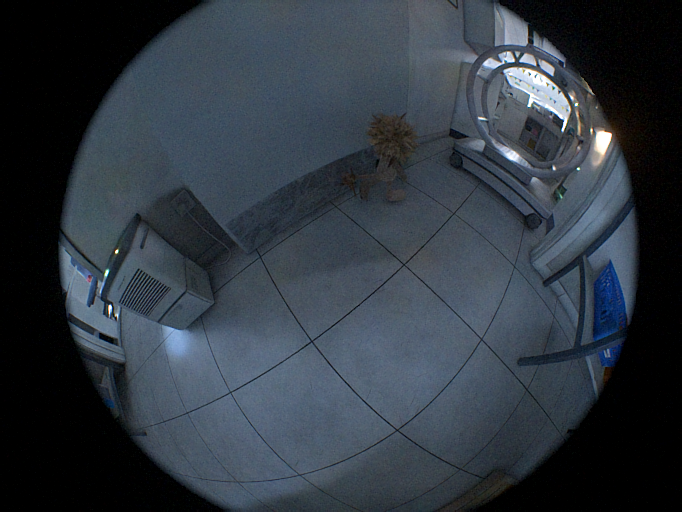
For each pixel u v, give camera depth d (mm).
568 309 293
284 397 353
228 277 592
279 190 553
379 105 529
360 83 406
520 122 1266
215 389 332
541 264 442
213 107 214
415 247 609
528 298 423
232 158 359
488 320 424
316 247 640
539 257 445
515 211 691
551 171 347
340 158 632
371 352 429
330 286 552
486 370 330
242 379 374
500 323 406
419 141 1092
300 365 415
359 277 562
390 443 248
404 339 440
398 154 505
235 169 388
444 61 530
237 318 497
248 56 157
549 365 219
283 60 221
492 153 636
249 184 456
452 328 436
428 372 373
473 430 206
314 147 522
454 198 750
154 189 271
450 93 842
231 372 383
